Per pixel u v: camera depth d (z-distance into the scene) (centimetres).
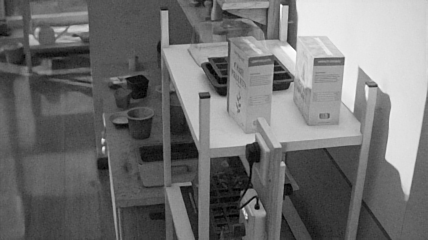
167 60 185.9
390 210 143.0
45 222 351.4
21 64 570.2
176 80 172.4
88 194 378.4
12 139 439.7
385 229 146.2
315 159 191.9
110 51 372.4
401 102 134.0
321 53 143.4
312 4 183.2
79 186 386.2
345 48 162.1
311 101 145.8
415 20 124.6
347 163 167.0
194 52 192.2
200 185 142.2
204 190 142.9
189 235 193.5
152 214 236.6
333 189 178.6
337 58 141.8
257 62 137.4
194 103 159.2
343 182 170.7
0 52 587.0
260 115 143.5
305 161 201.4
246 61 137.7
